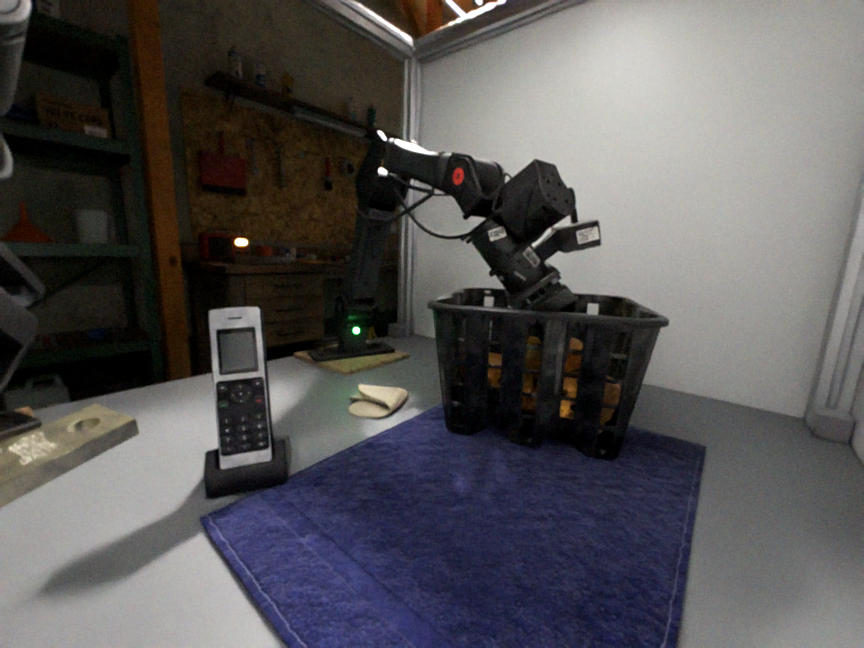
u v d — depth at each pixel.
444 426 0.526
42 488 0.374
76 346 1.531
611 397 0.462
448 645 0.232
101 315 1.894
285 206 2.521
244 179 2.253
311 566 0.287
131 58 1.838
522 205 0.423
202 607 0.256
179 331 1.994
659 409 0.620
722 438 0.525
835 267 0.559
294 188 2.551
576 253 0.798
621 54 0.701
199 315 2.138
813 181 0.563
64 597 0.260
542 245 0.479
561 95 0.778
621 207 0.733
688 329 0.687
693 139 0.648
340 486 0.385
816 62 0.546
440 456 0.448
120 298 1.942
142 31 1.705
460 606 0.258
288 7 2.370
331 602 0.258
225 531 0.320
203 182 2.098
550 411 0.460
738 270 0.631
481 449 0.467
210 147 2.133
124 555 0.297
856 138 0.531
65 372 1.822
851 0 0.518
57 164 1.699
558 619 0.251
